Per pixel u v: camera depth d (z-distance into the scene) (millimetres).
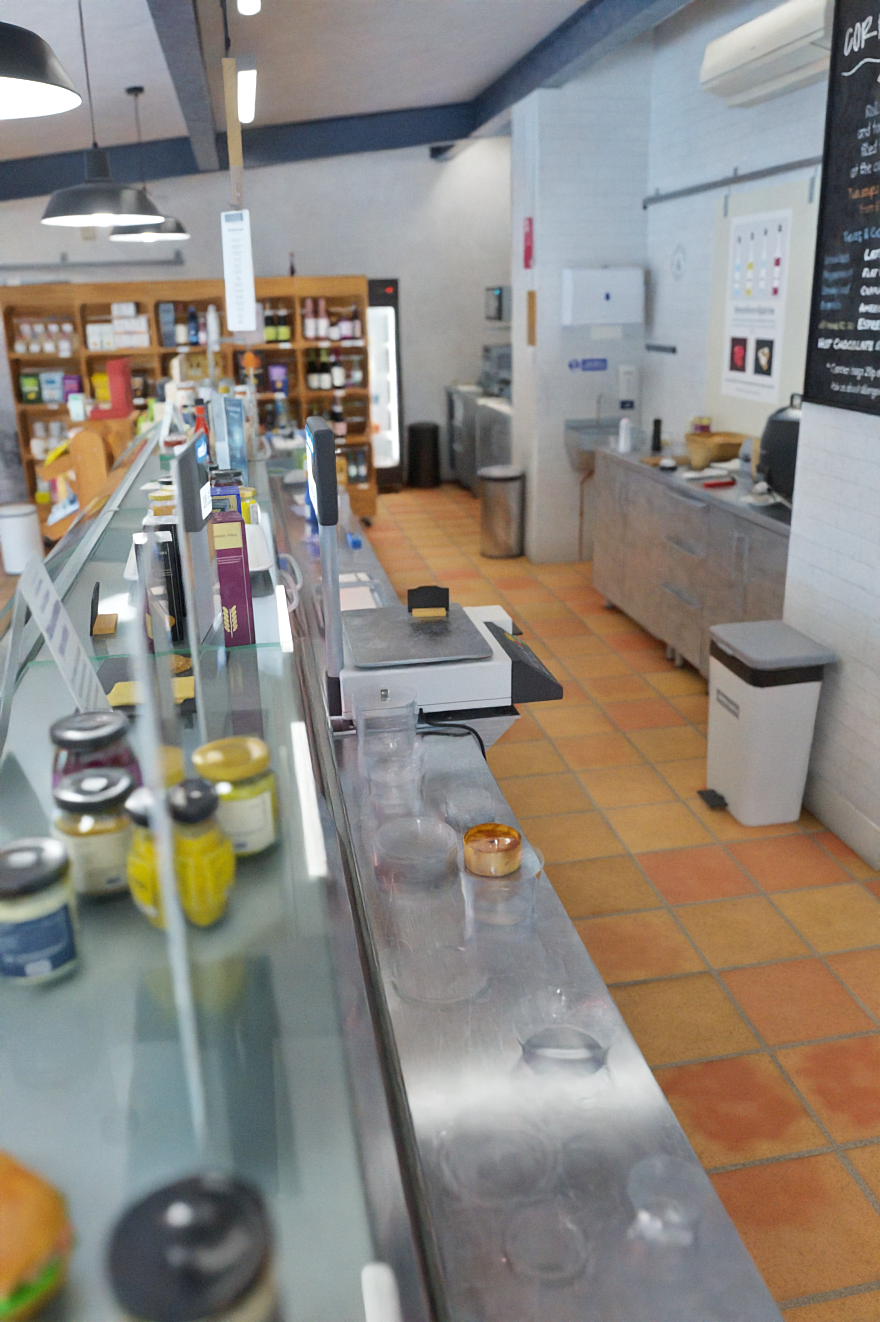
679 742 3996
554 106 5795
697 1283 832
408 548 7191
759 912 2888
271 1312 361
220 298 7122
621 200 6033
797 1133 2118
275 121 7129
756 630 3394
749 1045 2376
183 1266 350
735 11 4818
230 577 1316
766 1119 2158
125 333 7137
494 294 8302
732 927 2823
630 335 6310
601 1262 854
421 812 1624
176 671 1239
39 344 7041
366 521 7875
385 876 1446
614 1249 866
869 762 3076
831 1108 2180
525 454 6706
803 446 3300
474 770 1763
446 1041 1120
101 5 3911
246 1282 345
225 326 7188
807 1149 2078
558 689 1989
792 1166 2037
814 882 3026
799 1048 2360
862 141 2819
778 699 3186
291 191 8720
